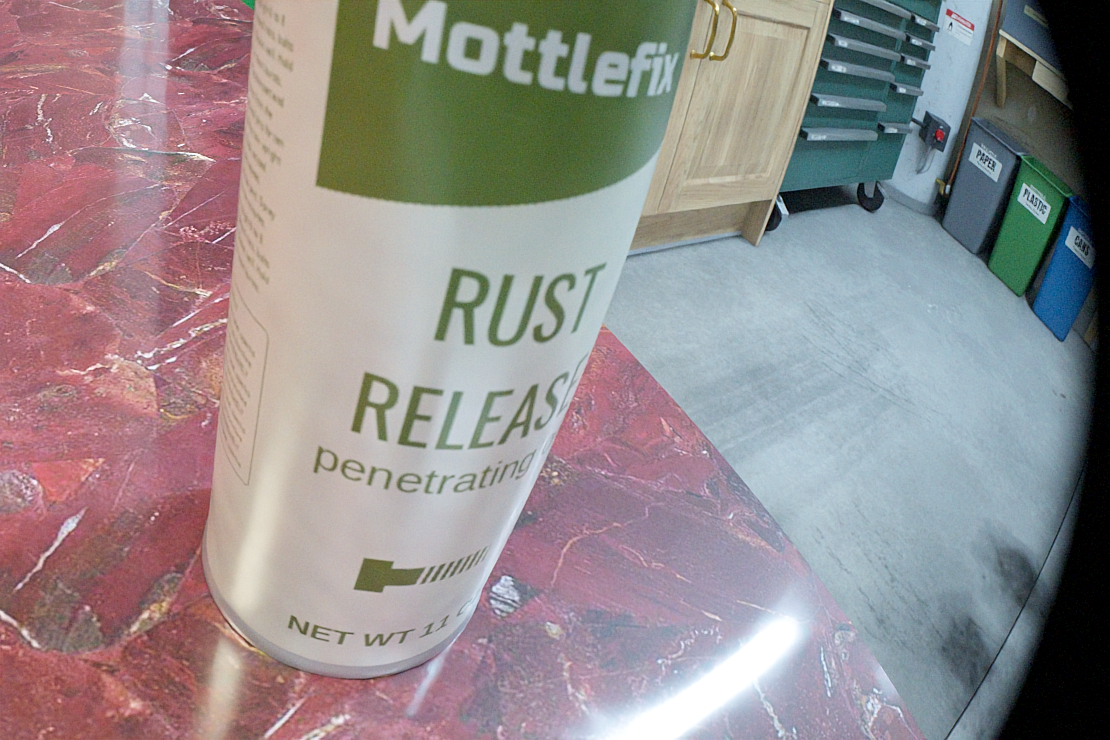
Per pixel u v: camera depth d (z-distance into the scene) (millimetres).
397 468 122
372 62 92
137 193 315
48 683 156
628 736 144
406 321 107
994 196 1930
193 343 245
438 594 144
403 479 124
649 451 214
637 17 80
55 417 218
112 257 279
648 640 163
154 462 207
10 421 216
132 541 187
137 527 190
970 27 1827
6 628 166
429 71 88
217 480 162
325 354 117
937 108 2083
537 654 163
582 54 82
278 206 114
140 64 428
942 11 1892
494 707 153
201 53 447
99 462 206
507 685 157
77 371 233
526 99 86
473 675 159
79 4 519
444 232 98
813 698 142
